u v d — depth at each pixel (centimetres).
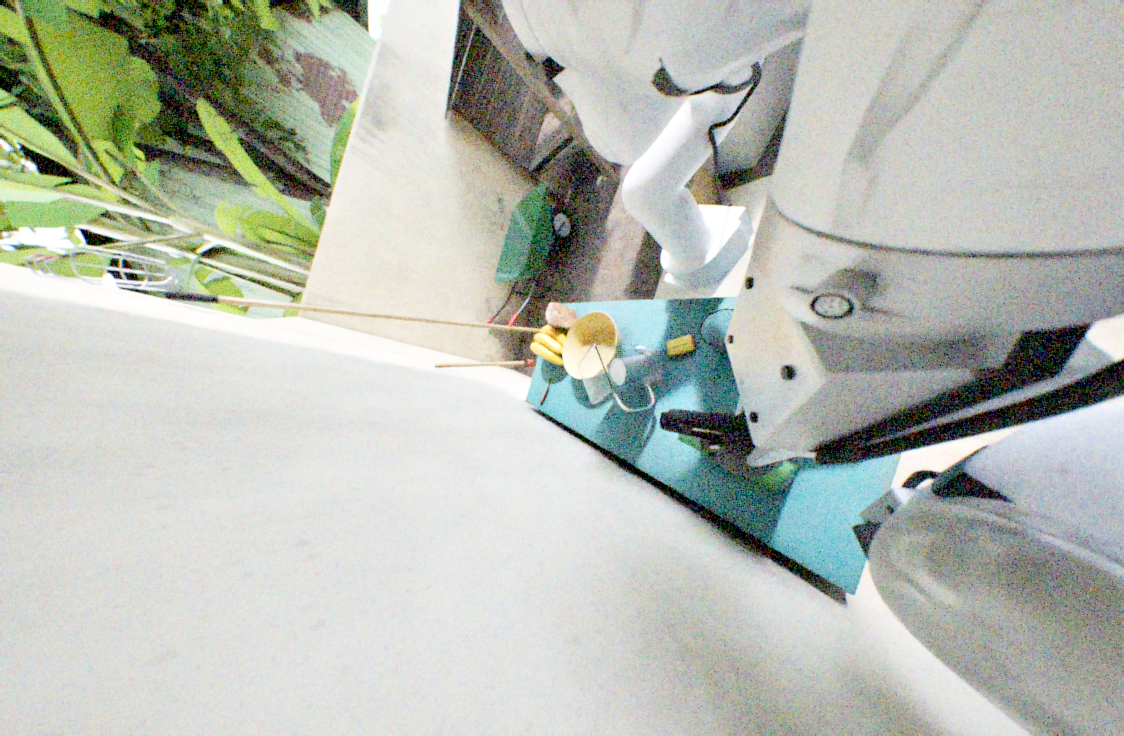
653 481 55.8
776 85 115.5
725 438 20.3
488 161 224.4
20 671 10.3
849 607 31.3
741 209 42.5
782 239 6.9
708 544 36.2
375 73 170.1
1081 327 5.3
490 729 12.6
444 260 218.7
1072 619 5.9
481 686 14.0
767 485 28.6
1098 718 5.5
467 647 15.6
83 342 41.0
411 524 23.9
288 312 269.2
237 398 37.7
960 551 8.1
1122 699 5.2
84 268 162.7
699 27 7.1
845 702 19.2
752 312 11.9
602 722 14.0
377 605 16.4
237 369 48.9
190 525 17.9
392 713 12.1
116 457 21.6
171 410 30.2
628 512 38.6
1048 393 5.9
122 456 21.9
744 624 23.8
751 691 18.0
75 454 20.8
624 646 18.5
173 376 38.6
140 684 10.9
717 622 23.1
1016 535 7.8
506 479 37.5
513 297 266.1
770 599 28.4
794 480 35.5
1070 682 5.8
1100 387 5.3
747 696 17.6
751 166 131.9
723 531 41.7
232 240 196.2
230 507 20.2
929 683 23.4
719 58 8.0
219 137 209.2
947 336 6.5
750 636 22.7
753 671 19.5
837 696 19.5
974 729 20.2
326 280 175.7
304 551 18.5
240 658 12.4
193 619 13.3
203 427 28.9
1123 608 5.6
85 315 53.6
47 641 11.3
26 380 27.9
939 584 8.2
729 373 44.7
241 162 225.0
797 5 7.4
